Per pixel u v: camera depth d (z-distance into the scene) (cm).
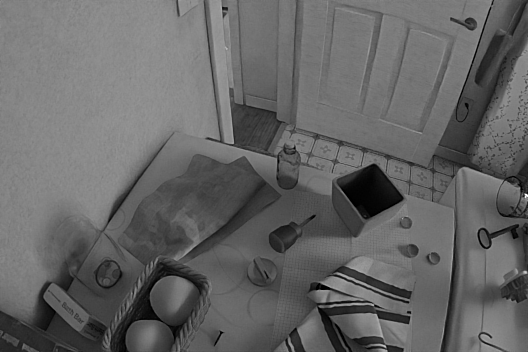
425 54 132.9
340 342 40.2
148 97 56.1
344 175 48.6
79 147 42.6
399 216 54.0
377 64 148.5
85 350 38.3
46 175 37.1
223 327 42.5
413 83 147.1
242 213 54.9
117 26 42.1
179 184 55.8
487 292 42.9
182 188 55.2
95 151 46.4
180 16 57.0
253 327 42.6
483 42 123.9
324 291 43.6
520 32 107.7
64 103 37.2
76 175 43.3
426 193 169.6
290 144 51.2
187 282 40.6
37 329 31.3
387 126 172.8
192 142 66.1
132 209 55.5
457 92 137.8
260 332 42.1
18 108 29.5
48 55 31.6
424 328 40.7
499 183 58.2
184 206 53.3
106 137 48.1
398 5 121.2
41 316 38.5
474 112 155.3
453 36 118.5
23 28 26.4
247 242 51.5
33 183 34.9
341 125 186.2
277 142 195.0
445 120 152.5
